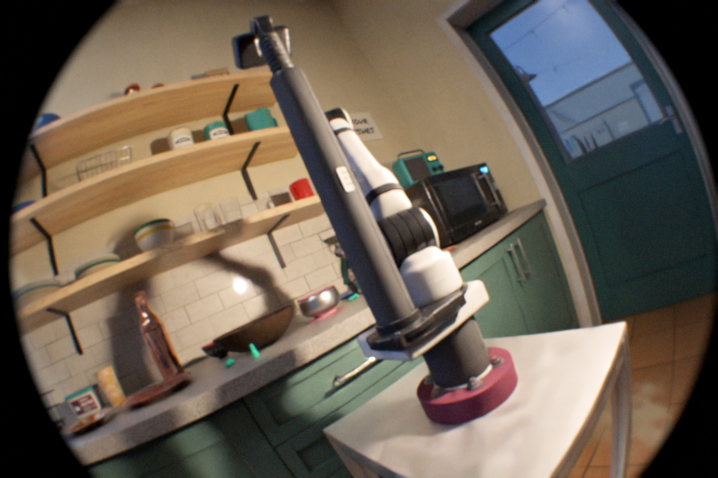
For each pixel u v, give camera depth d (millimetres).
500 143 1616
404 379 688
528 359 505
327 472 620
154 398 562
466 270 1046
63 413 630
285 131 1194
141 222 1053
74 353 750
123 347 888
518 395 416
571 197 1579
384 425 517
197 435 501
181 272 1097
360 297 1003
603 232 1489
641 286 1342
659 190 1124
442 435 413
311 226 1465
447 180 1329
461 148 1818
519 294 1204
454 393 443
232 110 1349
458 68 1606
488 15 1463
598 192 1443
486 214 1431
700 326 832
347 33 2044
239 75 1134
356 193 393
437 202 1262
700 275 981
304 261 1403
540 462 256
